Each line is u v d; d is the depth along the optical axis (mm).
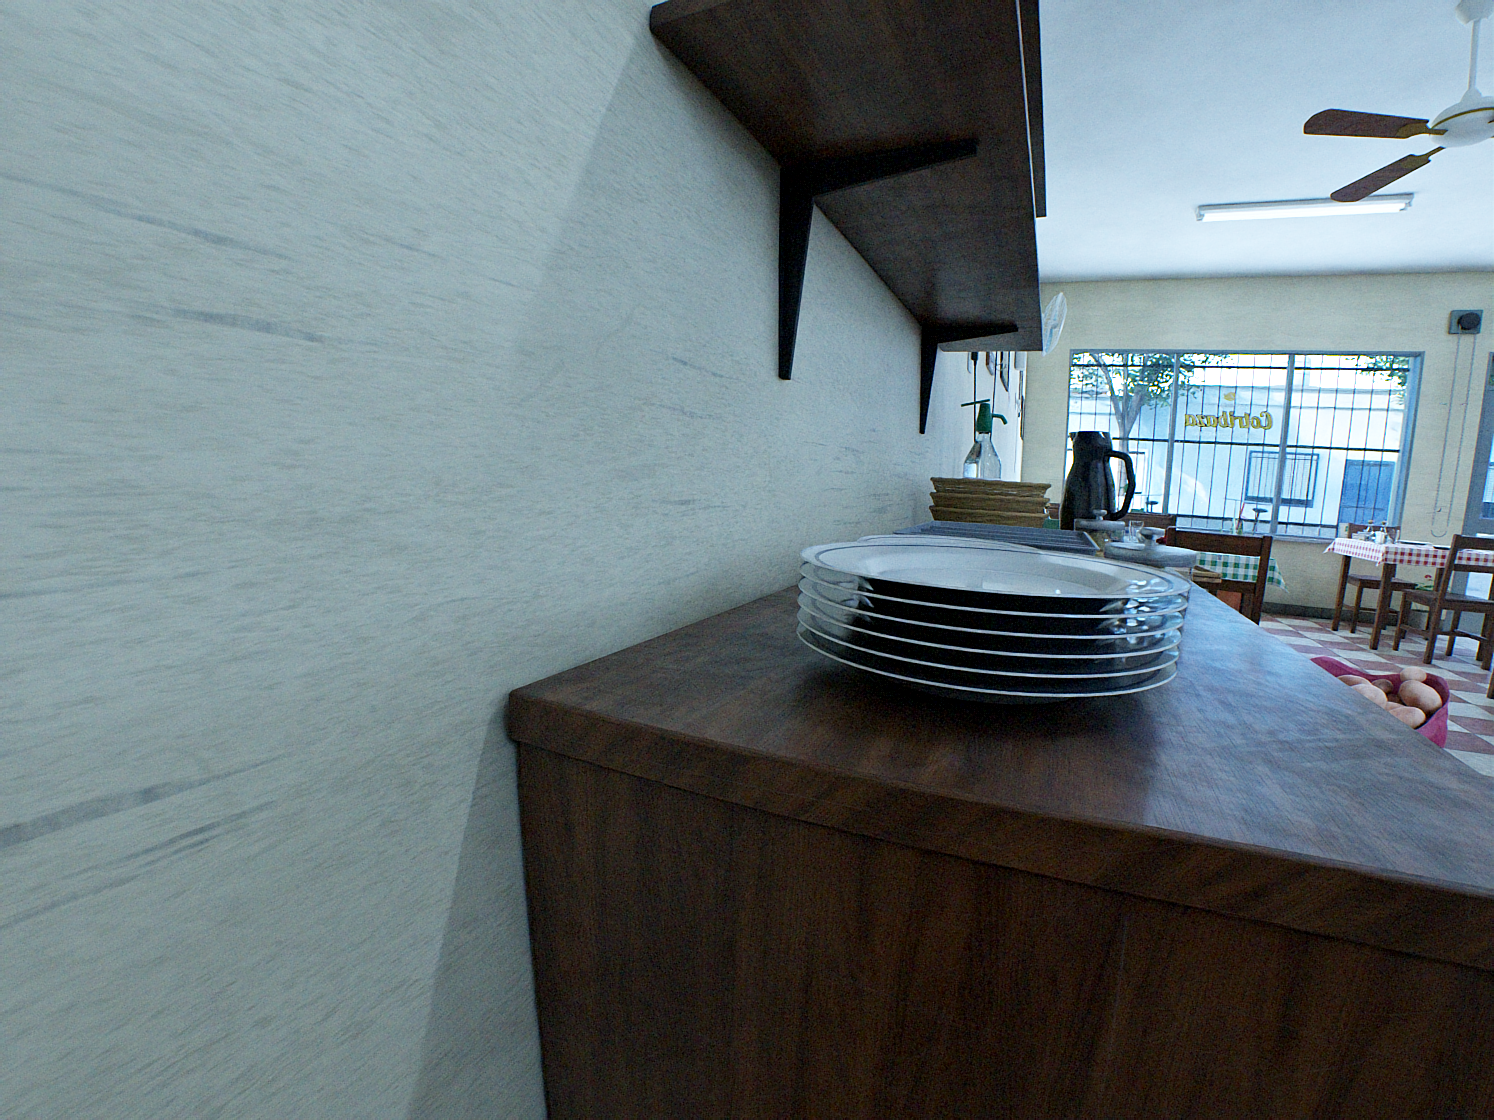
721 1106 340
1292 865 193
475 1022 361
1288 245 4227
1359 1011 193
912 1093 282
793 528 743
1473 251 3872
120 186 177
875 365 997
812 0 374
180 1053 215
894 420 1136
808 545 792
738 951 318
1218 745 287
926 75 447
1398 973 186
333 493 262
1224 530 5353
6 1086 168
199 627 218
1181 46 2357
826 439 817
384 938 301
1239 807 227
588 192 380
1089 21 2287
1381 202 3351
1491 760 2170
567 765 353
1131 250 4729
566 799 358
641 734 316
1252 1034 210
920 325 1289
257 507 234
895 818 261
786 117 523
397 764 304
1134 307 5446
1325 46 2221
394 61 254
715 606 592
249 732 238
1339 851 193
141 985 203
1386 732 297
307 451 249
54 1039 179
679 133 459
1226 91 2609
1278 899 196
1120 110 2881
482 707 354
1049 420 5959
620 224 412
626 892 347
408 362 287
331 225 243
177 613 211
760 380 629
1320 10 2041
